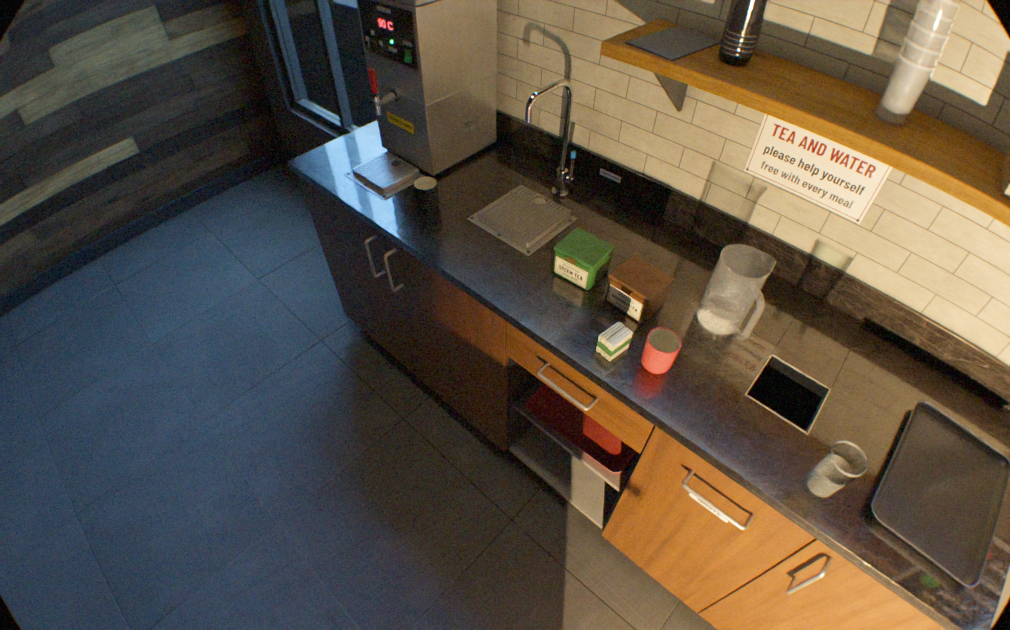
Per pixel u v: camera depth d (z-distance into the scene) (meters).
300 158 1.662
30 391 2.052
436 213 1.457
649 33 1.055
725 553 1.146
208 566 1.607
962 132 0.816
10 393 2.038
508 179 1.579
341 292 2.098
